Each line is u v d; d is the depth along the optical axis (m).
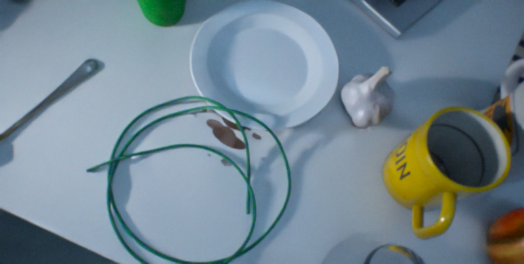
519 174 0.425
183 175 0.419
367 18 0.516
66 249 1.078
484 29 0.527
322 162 0.439
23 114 0.427
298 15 0.485
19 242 1.073
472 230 0.427
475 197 0.441
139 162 0.420
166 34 0.479
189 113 0.445
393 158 0.413
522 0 0.552
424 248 0.416
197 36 0.460
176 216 0.404
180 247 0.393
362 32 0.507
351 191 0.430
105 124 0.431
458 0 0.541
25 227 1.088
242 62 0.466
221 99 0.436
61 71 0.449
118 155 0.417
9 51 0.451
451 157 0.428
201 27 0.465
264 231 0.406
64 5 0.480
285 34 0.485
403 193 0.405
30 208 0.393
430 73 0.494
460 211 0.434
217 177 0.422
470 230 0.427
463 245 0.421
